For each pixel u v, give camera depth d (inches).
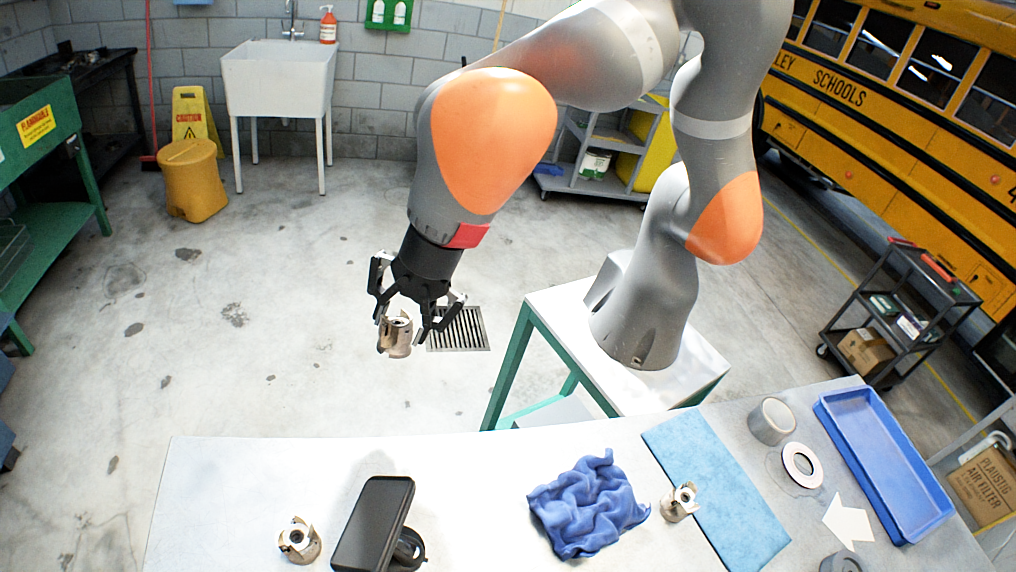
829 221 188.63
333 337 71.94
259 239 86.64
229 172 104.35
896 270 166.75
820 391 34.45
